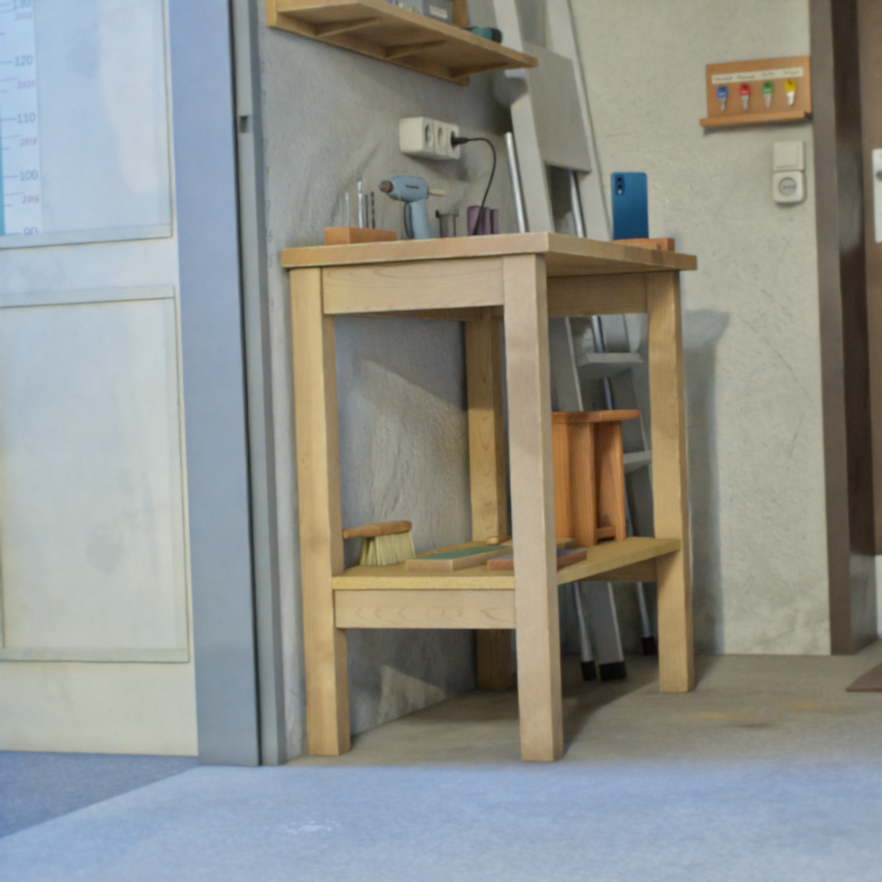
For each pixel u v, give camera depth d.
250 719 3.689
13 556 3.941
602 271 4.308
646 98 4.994
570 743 3.809
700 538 4.983
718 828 3.042
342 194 4.015
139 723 3.859
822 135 4.841
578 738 3.860
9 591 3.947
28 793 3.519
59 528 3.905
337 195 3.995
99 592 3.879
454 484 4.483
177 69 3.698
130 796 3.458
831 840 2.936
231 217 3.671
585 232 5.058
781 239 4.892
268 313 3.703
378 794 3.395
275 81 3.773
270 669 3.689
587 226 4.986
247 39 3.665
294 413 3.807
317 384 3.755
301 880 2.815
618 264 4.075
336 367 3.972
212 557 3.705
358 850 2.986
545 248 3.576
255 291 3.676
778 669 4.669
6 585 3.949
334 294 3.749
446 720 4.127
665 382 4.364
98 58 3.844
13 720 3.953
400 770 3.602
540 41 5.043
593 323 4.991
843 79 4.925
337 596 3.766
